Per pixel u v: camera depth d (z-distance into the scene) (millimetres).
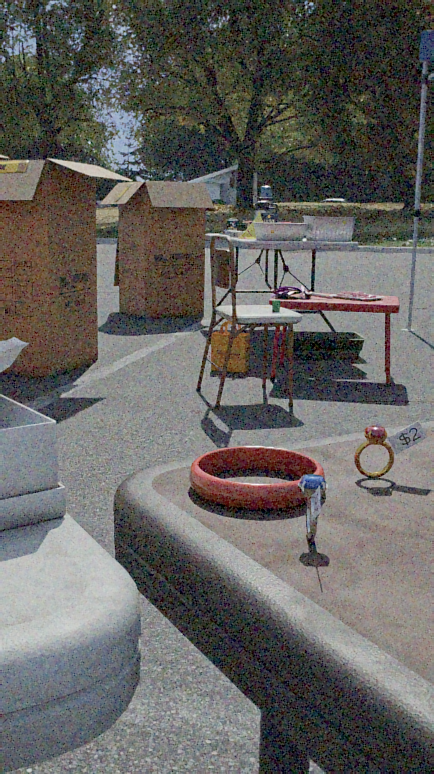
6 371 4416
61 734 287
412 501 428
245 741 1354
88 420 3462
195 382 4286
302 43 32656
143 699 1469
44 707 282
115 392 4014
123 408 3687
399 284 10958
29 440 380
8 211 4209
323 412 3675
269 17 28576
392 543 372
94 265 4749
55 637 285
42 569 338
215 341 4584
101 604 309
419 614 305
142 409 3674
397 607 310
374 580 333
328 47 29655
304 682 285
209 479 418
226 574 340
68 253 4412
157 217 6751
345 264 15427
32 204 4160
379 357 5155
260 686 314
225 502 412
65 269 4391
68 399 3846
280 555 357
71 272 4467
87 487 2615
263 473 471
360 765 260
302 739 291
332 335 5322
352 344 5028
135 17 32291
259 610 314
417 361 5035
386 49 30378
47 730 283
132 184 6773
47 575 333
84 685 288
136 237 6854
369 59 30863
